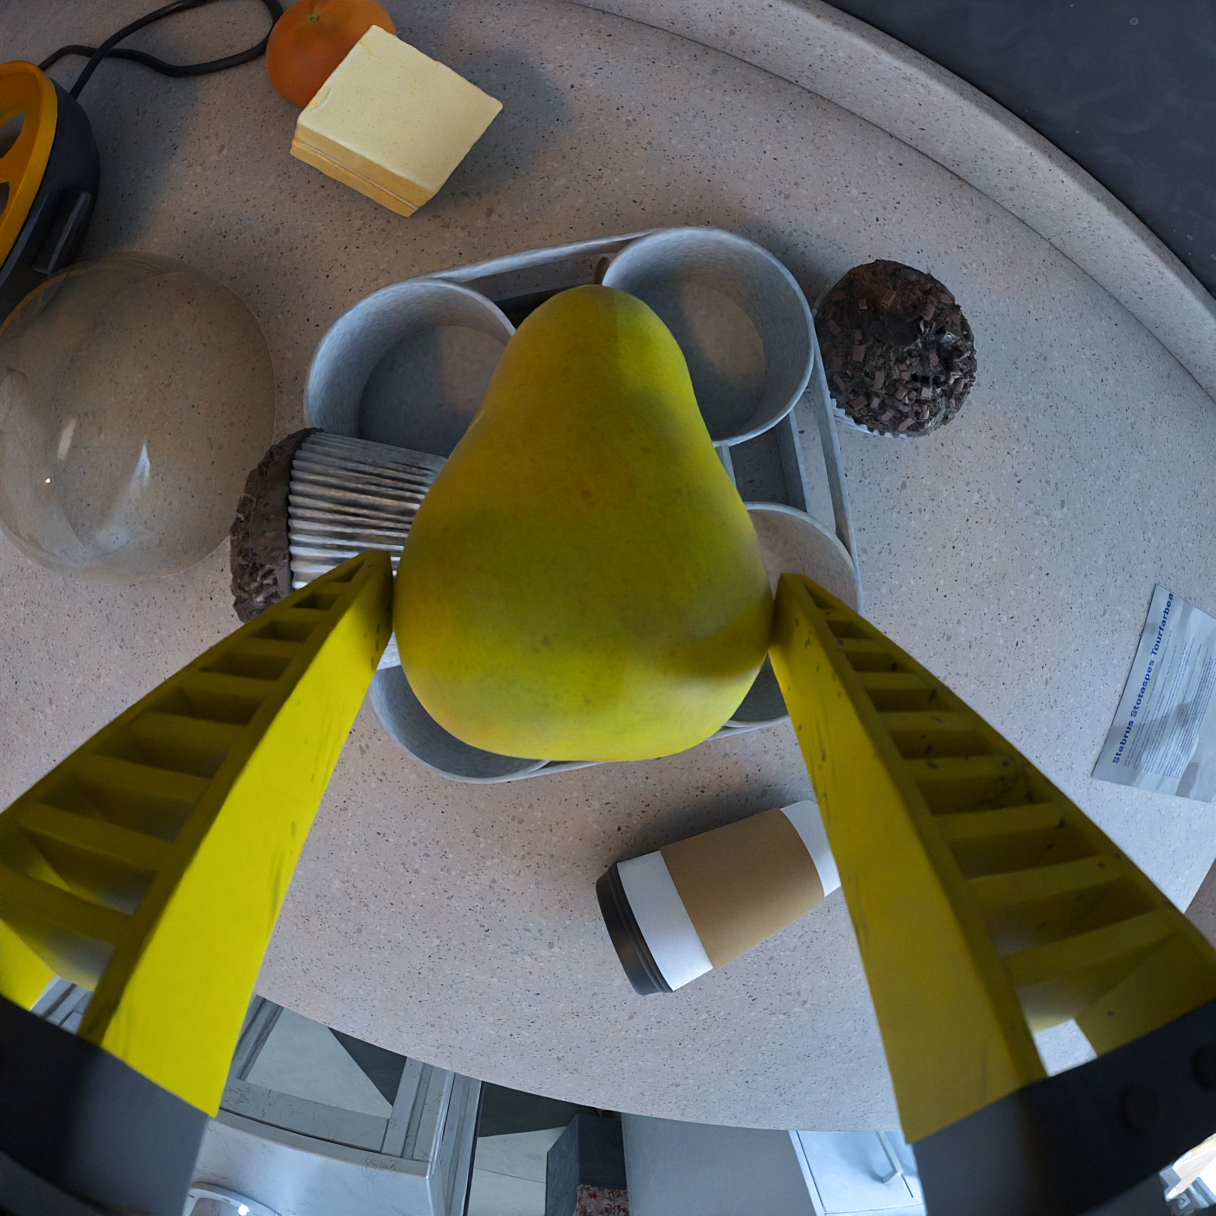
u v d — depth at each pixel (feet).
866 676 0.252
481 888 0.916
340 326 0.613
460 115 0.611
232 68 0.685
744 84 0.749
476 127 0.628
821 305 0.687
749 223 0.788
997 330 0.827
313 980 0.935
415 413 0.784
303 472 0.448
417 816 0.892
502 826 0.901
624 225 0.781
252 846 0.176
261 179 0.731
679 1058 1.000
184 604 0.824
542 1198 4.820
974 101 0.613
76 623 0.815
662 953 0.718
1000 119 0.618
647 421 0.300
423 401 0.783
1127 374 0.848
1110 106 0.494
